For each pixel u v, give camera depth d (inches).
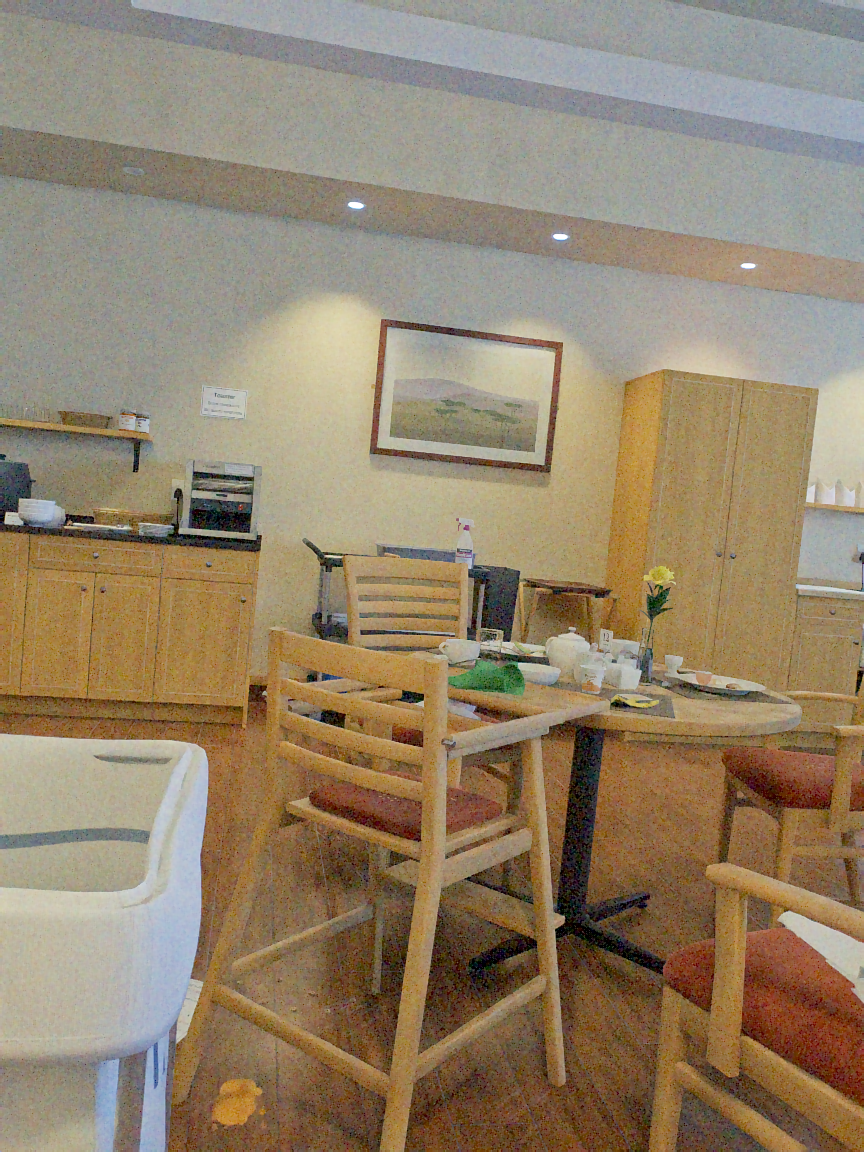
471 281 206.48
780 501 200.83
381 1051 76.31
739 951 51.78
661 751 193.33
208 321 197.02
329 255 200.45
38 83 161.96
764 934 60.51
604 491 216.09
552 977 72.27
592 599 217.71
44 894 25.96
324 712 200.86
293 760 66.91
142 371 195.43
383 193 177.95
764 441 199.02
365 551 207.08
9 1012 25.14
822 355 223.28
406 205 183.62
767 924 109.33
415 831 63.17
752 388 197.45
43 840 42.04
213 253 196.09
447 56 164.63
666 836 138.30
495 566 205.74
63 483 194.39
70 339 192.35
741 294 218.27
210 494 182.55
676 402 194.69
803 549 226.53
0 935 24.97
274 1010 81.00
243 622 179.36
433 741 59.08
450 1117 68.70
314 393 202.25
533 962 94.37
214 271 196.42
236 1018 79.20
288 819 70.41
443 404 207.17
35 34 161.24
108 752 42.48
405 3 173.98
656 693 92.70
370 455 205.55
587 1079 75.05
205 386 197.82
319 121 171.01
